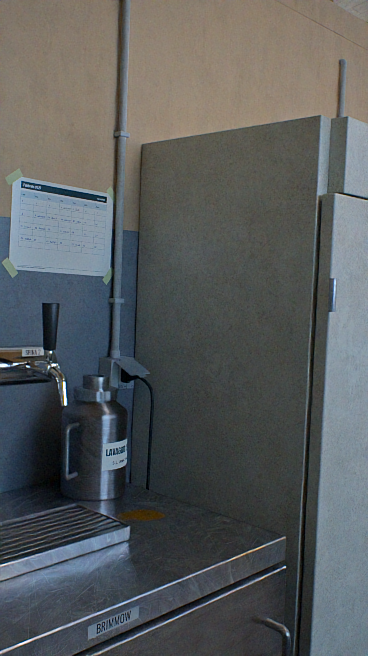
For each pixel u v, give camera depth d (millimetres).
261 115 2182
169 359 1768
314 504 1479
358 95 2591
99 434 1514
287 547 1527
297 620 1520
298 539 1506
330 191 1480
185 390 1731
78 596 1067
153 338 1807
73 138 1667
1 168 1533
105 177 1747
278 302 1530
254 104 2153
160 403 1794
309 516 1488
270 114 2215
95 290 1750
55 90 1620
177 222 1738
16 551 1167
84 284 1724
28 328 1614
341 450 1521
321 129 1449
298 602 1518
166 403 1778
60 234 1658
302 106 2338
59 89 1628
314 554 1481
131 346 1853
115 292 1772
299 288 1491
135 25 1782
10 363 1333
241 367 1606
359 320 1537
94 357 1764
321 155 1455
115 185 1773
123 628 1058
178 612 1144
